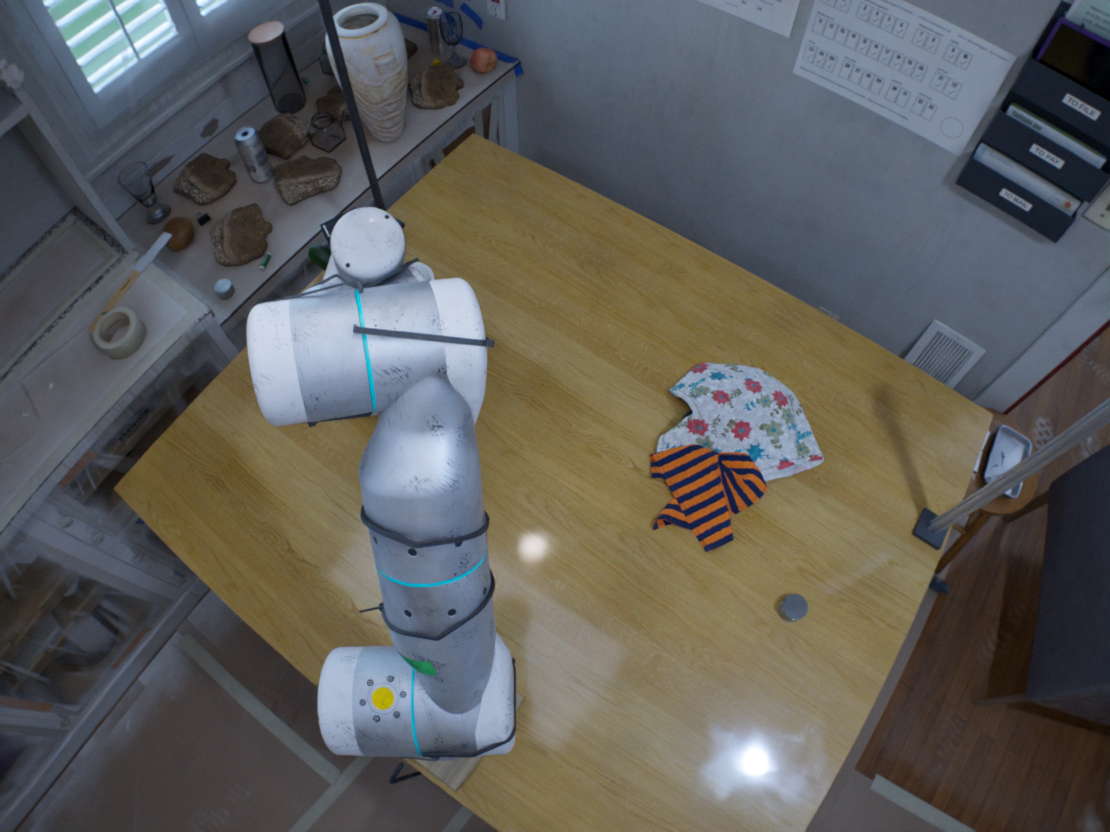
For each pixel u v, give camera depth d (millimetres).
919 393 1285
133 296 1395
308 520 1174
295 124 1768
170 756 1742
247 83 1808
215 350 1497
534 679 1049
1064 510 1672
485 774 980
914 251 1602
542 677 1051
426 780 1743
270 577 1125
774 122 1585
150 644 1846
